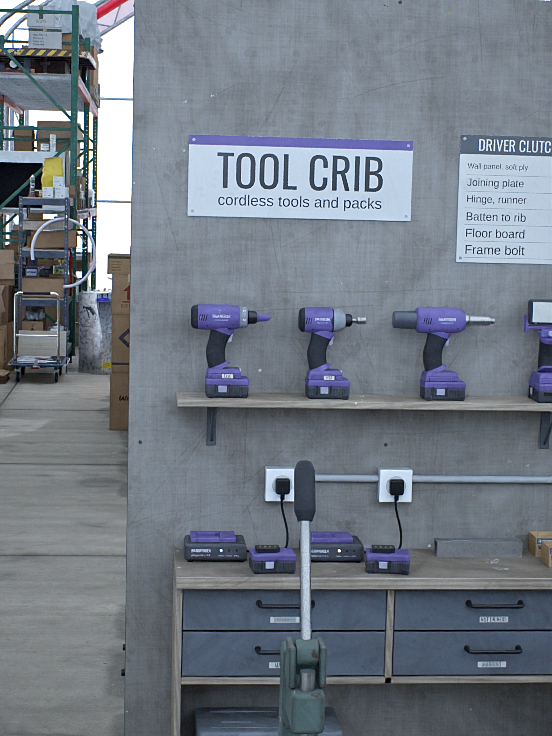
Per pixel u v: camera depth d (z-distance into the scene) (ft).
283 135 12.046
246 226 12.102
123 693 17.552
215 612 11.595
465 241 12.262
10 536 25.563
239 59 11.946
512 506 12.566
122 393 37.634
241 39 11.930
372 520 12.472
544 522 12.606
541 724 12.809
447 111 12.141
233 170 12.026
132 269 12.060
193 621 11.587
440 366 12.052
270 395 12.094
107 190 85.680
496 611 11.795
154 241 12.051
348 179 12.116
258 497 12.364
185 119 11.962
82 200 60.992
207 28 11.896
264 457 12.331
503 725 12.779
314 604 11.572
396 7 12.009
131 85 85.127
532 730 12.808
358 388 12.335
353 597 11.679
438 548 12.221
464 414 12.439
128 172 85.667
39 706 17.019
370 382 12.338
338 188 12.117
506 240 12.291
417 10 12.027
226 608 11.599
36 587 22.249
